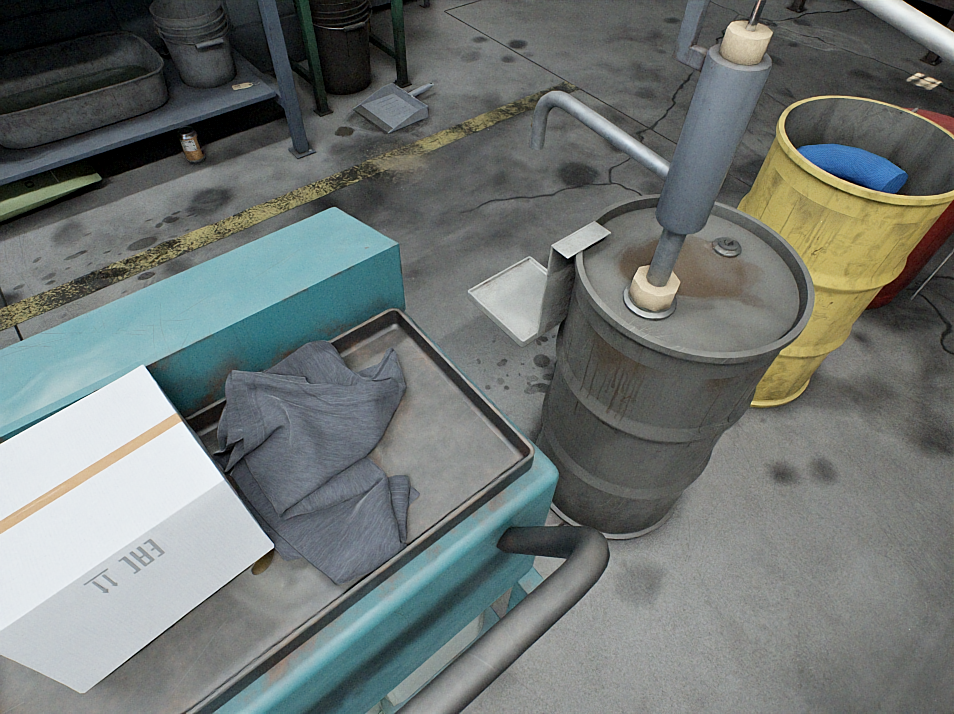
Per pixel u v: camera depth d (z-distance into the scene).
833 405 1.578
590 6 3.191
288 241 0.629
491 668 0.325
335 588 0.468
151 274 1.798
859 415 1.560
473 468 0.539
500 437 0.560
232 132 2.304
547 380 1.598
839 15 3.229
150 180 2.094
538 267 1.210
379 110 2.436
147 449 0.414
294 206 2.028
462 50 2.812
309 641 0.448
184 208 2.003
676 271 0.919
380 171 2.175
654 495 1.143
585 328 0.924
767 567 1.297
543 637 1.191
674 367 0.835
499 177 2.177
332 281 0.561
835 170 1.292
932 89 2.725
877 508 1.394
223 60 2.049
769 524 1.360
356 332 0.611
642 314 0.853
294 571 0.475
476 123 2.403
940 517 1.385
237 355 0.542
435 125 2.386
